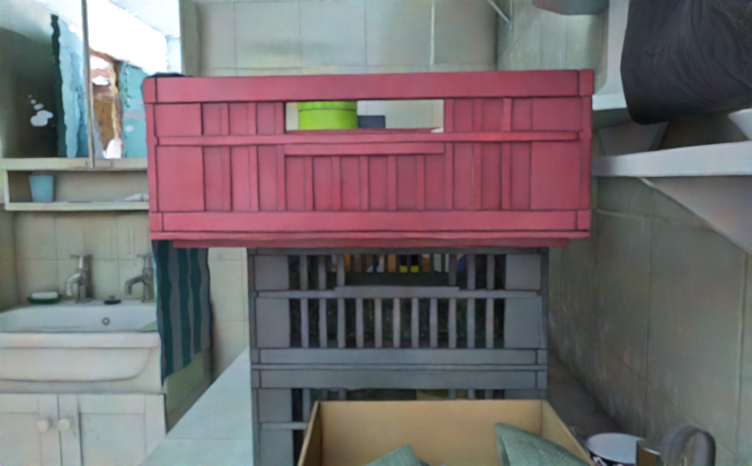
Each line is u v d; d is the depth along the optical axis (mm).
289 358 623
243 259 1965
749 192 499
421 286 612
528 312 611
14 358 1581
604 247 893
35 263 1994
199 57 1899
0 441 1637
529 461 335
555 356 1167
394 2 1868
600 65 906
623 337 819
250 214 480
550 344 1216
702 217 503
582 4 857
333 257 1577
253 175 479
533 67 1356
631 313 790
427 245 487
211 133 480
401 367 619
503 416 592
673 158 373
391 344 694
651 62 501
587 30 968
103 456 1630
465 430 593
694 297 621
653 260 722
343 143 471
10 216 1962
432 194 473
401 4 1867
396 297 613
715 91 441
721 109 480
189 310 587
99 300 1976
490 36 1866
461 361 616
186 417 881
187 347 574
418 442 595
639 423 766
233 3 1887
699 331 611
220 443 792
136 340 1540
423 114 1897
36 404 1614
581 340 1009
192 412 900
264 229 481
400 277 724
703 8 411
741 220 501
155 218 486
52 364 1580
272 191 481
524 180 468
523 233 468
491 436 594
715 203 501
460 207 473
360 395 925
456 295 610
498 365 616
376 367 620
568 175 463
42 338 1548
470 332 615
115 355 1575
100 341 1543
